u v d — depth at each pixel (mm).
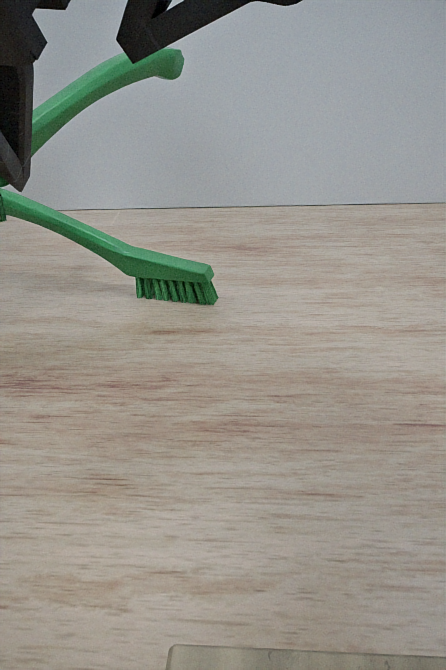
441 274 409
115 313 378
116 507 229
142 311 379
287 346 332
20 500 235
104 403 291
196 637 180
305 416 275
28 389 305
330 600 190
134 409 286
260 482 238
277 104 519
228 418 276
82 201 578
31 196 580
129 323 365
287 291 396
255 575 199
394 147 530
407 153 531
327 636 179
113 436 268
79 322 369
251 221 529
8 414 286
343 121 522
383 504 225
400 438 258
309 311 369
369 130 524
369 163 538
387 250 453
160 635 181
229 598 192
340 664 157
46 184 572
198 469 246
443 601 187
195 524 220
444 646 174
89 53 510
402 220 513
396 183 546
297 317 362
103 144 548
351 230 497
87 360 328
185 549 210
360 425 267
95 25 498
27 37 169
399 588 192
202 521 221
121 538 216
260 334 346
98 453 258
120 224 538
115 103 529
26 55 172
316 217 531
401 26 481
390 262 432
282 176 551
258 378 305
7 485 243
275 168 547
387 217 522
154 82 518
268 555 206
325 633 180
